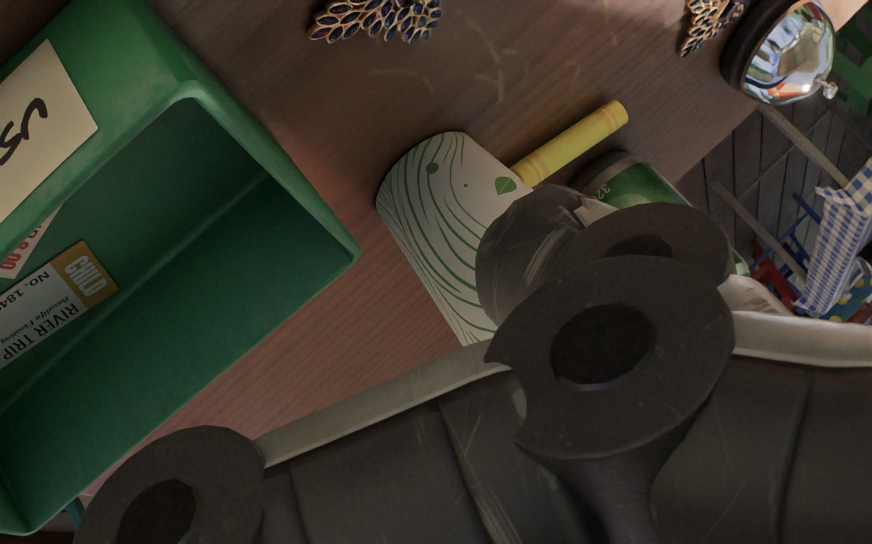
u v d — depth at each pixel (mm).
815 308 3184
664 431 60
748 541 58
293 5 263
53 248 272
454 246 342
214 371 293
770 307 99
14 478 306
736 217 4169
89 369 309
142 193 280
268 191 309
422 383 74
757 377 59
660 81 459
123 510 77
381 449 69
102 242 286
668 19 411
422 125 358
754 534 57
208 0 241
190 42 249
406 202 359
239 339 294
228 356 294
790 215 4961
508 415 67
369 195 374
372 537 66
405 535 66
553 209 132
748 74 471
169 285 310
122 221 284
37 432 308
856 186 2096
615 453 60
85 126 190
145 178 276
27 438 309
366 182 365
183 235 311
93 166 187
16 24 204
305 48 282
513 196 346
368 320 466
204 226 312
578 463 62
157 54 191
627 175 469
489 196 345
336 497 68
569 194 135
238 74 272
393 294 461
